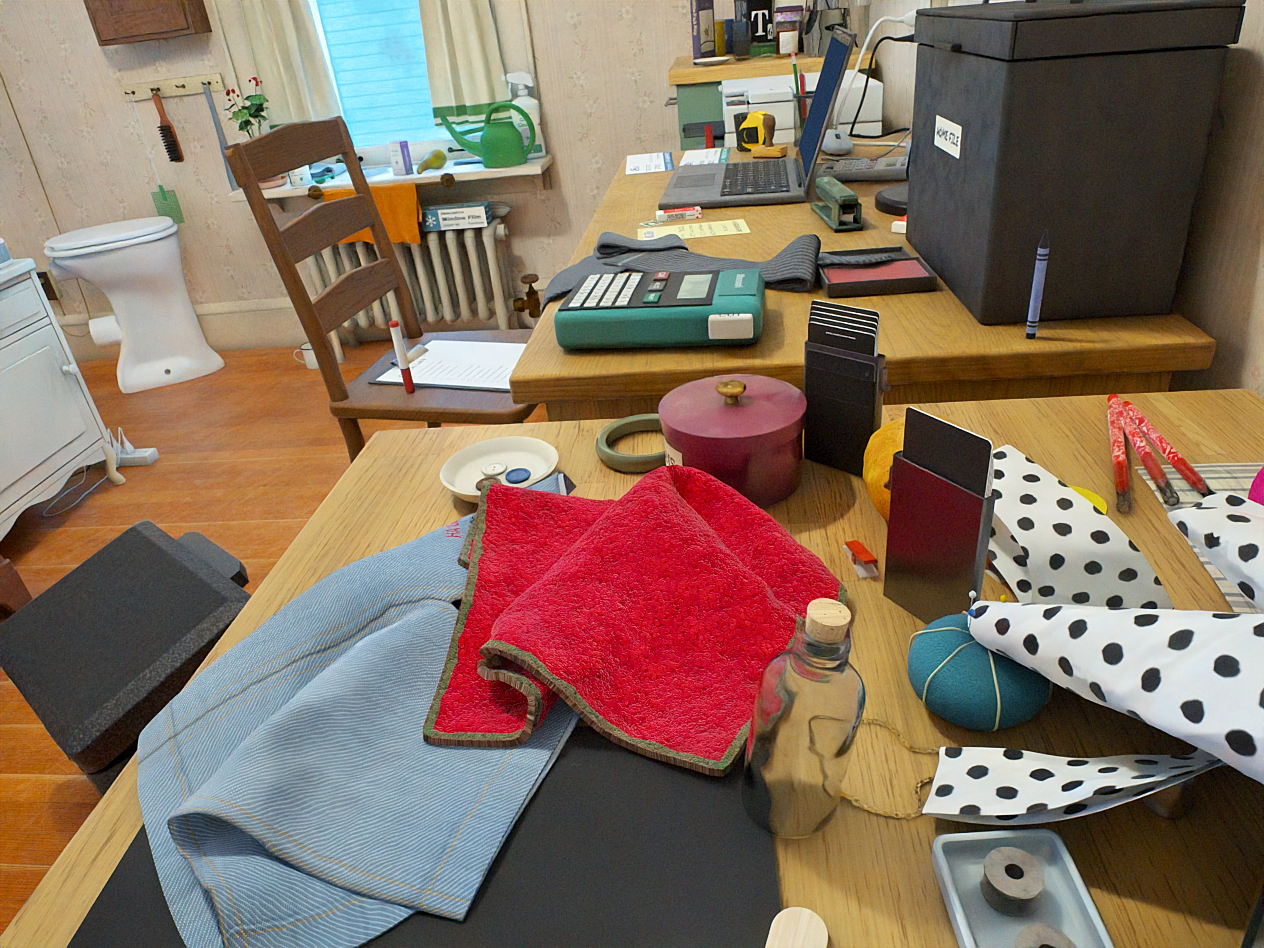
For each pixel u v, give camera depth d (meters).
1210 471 0.525
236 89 2.739
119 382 2.936
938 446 0.381
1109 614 0.298
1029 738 0.358
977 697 0.346
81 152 2.909
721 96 2.121
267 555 1.924
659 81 2.669
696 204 1.234
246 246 3.049
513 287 3.043
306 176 2.701
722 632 0.414
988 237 0.701
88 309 3.223
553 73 2.679
